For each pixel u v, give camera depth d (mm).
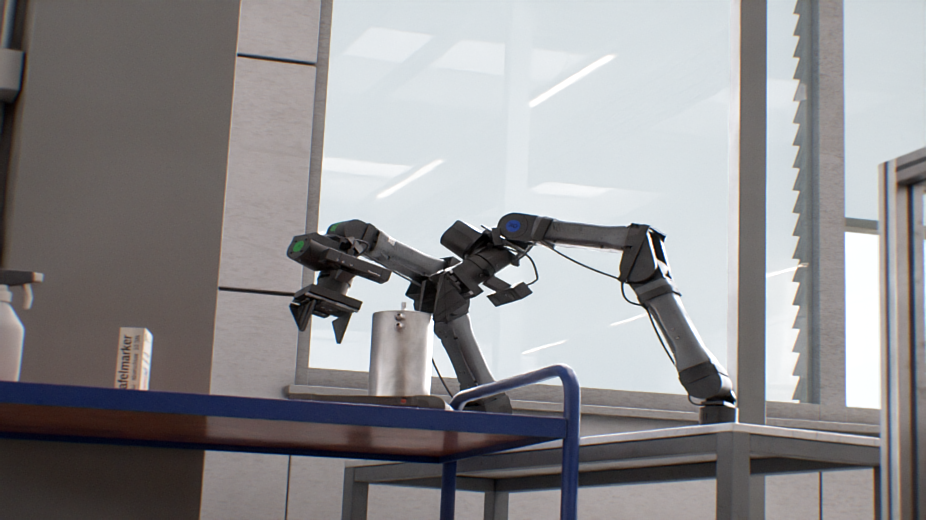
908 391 2323
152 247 3387
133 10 3477
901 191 2387
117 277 3354
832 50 4835
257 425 3024
